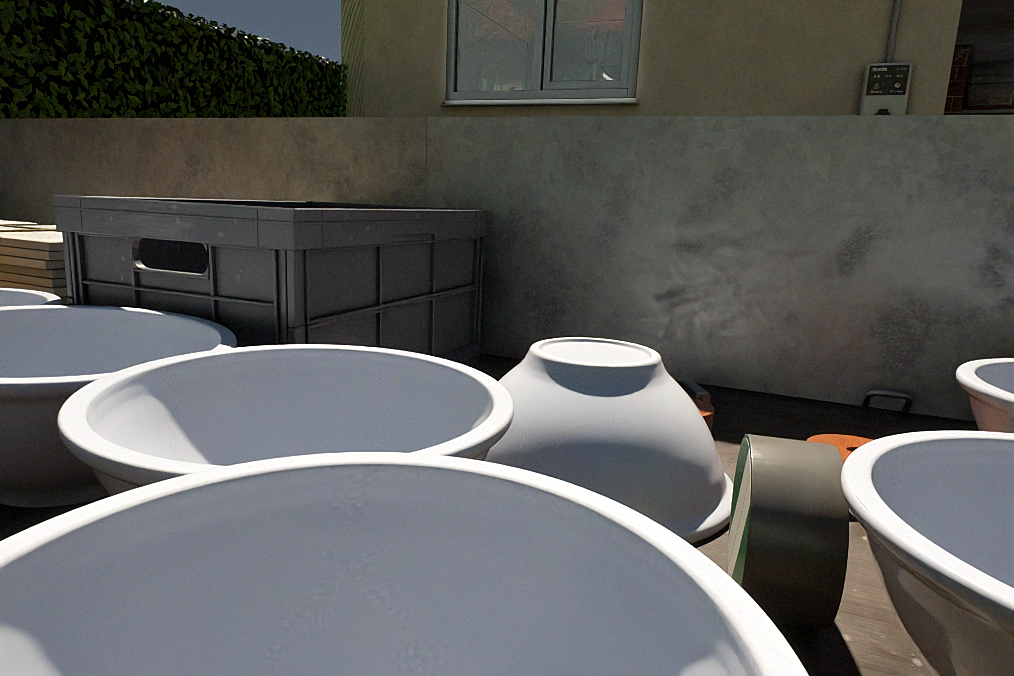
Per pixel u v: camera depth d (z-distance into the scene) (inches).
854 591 16.99
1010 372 23.36
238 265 24.16
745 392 35.23
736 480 17.13
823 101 135.16
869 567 18.19
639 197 35.52
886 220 31.39
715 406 32.47
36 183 53.16
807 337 33.56
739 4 137.91
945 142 30.01
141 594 9.53
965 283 30.63
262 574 10.62
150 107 123.52
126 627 9.29
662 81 146.13
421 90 168.11
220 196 46.30
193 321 24.01
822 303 33.04
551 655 10.04
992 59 385.49
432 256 32.09
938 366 31.61
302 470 10.94
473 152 38.66
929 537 14.30
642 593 9.28
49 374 23.39
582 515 10.19
